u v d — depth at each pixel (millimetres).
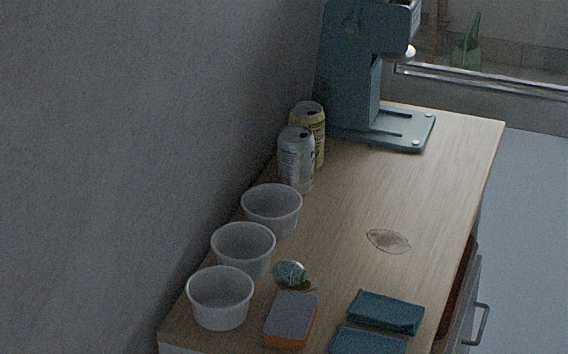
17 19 1103
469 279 2230
